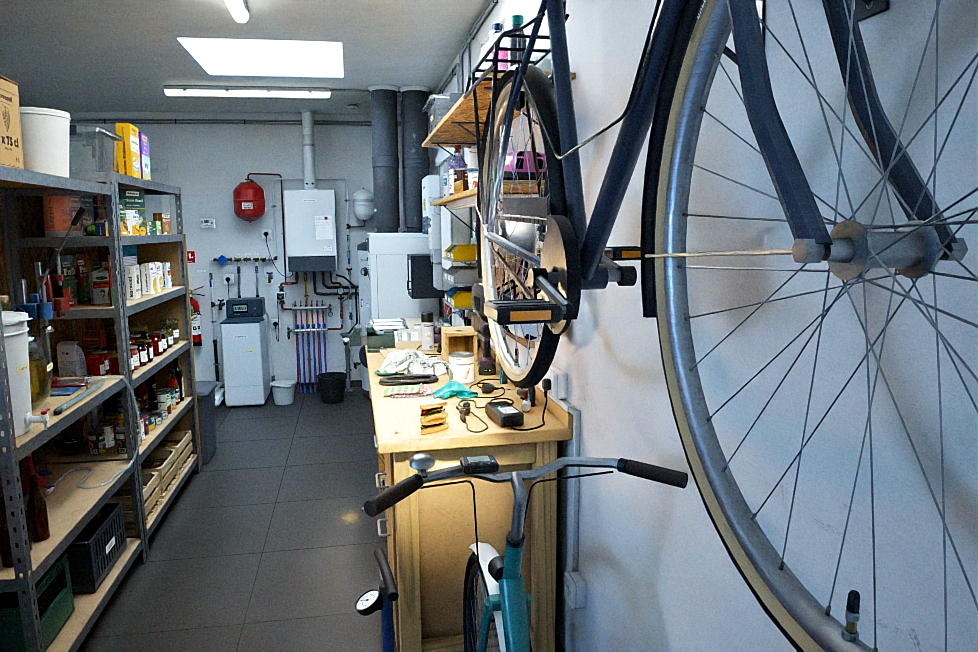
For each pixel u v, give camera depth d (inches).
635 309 64.31
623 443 68.31
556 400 87.62
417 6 124.72
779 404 42.61
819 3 37.27
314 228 232.68
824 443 38.46
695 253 25.10
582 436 80.78
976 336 28.42
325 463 172.97
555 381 85.33
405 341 148.82
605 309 72.00
